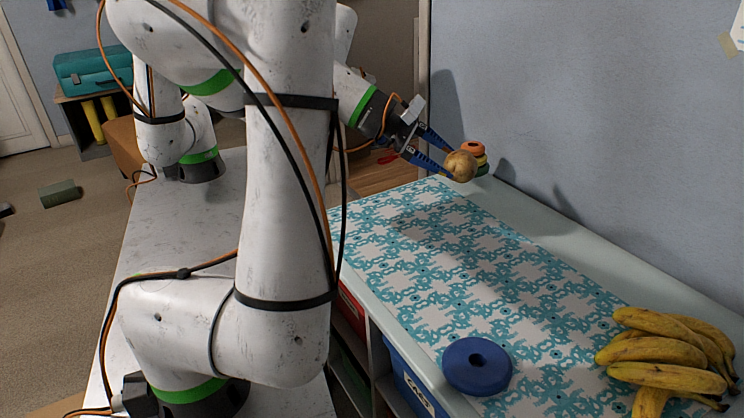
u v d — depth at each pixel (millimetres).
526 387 718
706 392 620
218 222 1215
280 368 553
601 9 898
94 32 3155
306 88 498
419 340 813
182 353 581
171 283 613
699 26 753
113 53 2902
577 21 954
